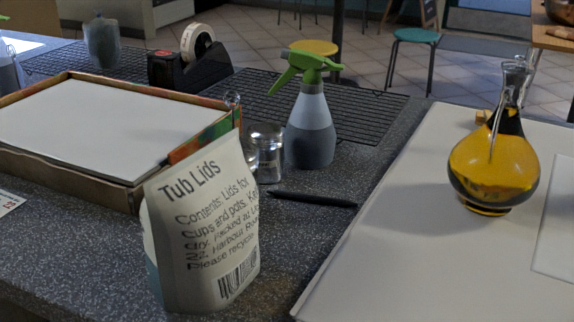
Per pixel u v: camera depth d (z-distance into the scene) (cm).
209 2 548.7
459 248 62.0
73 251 62.7
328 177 79.8
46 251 62.5
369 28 507.6
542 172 79.1
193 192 49.0
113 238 65.2
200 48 111.6
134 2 440.7
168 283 51.9
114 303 55.2
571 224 66.8
